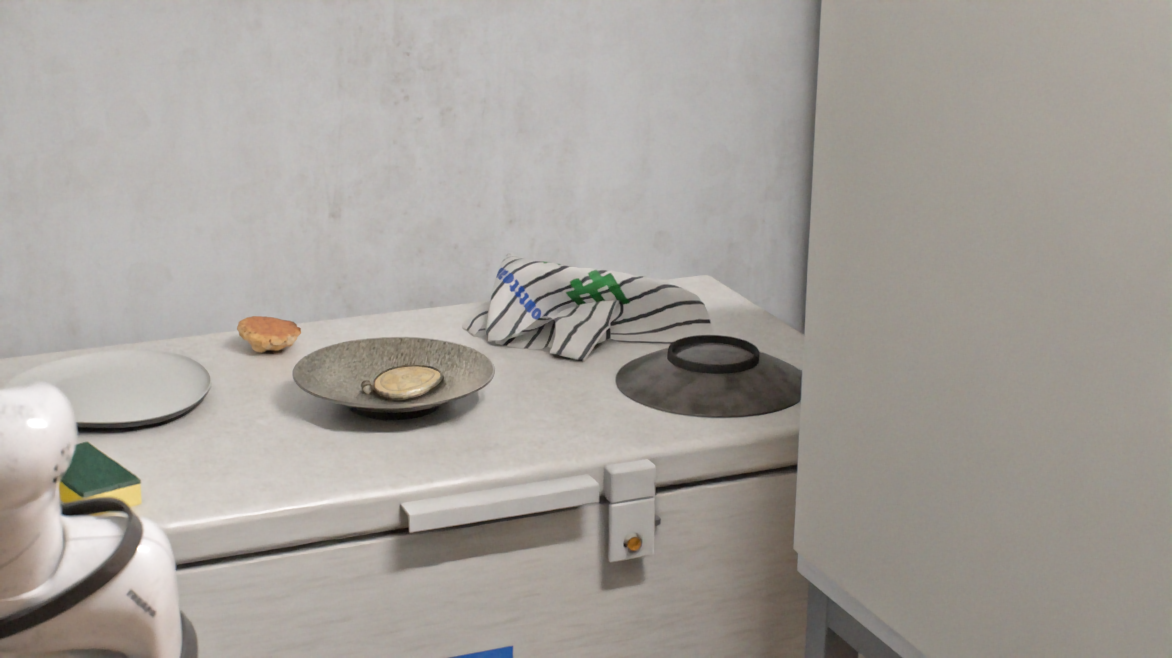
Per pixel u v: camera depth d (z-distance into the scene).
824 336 2.266
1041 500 1.927
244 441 2.539
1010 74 1.892
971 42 1.943
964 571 2.063
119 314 2.963
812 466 2.327
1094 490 1.850
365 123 3.022
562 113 3.142
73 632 1.452
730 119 3.261
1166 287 1.726
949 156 1.999
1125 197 1.761
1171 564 1.763
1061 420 1.883
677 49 3.186
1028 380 1.923
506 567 2.504
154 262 2.960
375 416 2.612
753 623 2.678
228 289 3.017
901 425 2.140
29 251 2.884
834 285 2.233
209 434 2.559
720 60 3.222
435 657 2.503
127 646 1.476
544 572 2.528
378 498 2.403
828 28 2.180
